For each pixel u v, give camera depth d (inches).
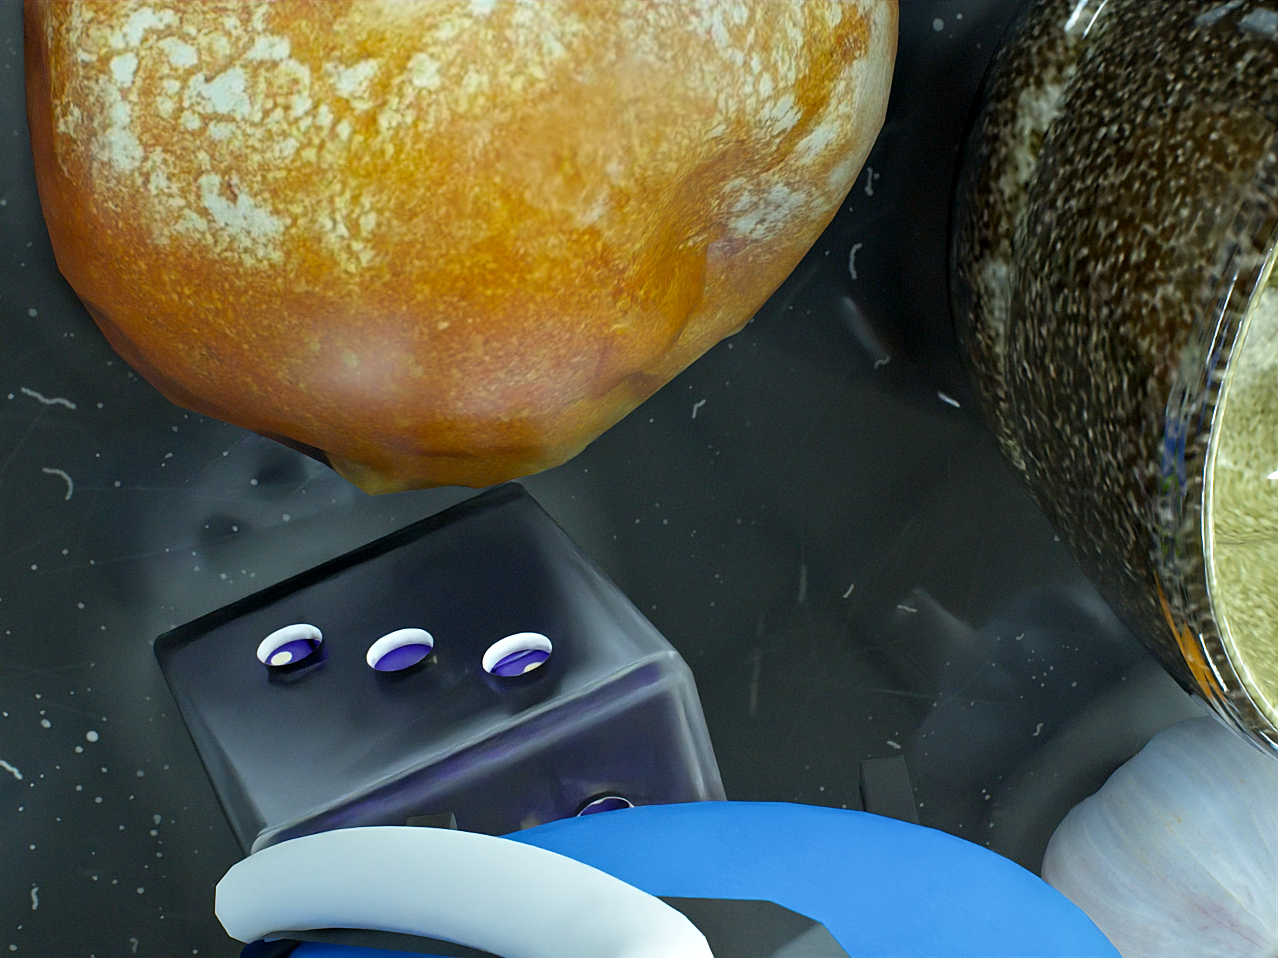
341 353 9.07
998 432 11.62
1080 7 10.79
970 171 11.25
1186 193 9.56
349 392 9.25
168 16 8.53
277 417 9.54
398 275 8.77
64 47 8.74
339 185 8.55
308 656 10.98
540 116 8.51
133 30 8.58
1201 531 9.65
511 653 10.79
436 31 8.34
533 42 8.43
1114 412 9.94
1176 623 9.97
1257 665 11.46
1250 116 9.36
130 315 9.33
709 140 8.94
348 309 8.89
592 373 9.55
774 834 6.35
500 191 8.59
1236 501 12.94
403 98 8.37
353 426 9.48
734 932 4.87
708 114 8.81
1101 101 10.38
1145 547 9.92
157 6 8.53
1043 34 10.91
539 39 8.43
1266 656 11.66
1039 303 10.59
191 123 8.61
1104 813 14.05
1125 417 9.84
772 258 10.09
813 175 9.62
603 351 9.41
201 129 8.60
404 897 5.27
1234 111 9.45
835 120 9.44
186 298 9.06
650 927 4.46
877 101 9.76
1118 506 10.06
